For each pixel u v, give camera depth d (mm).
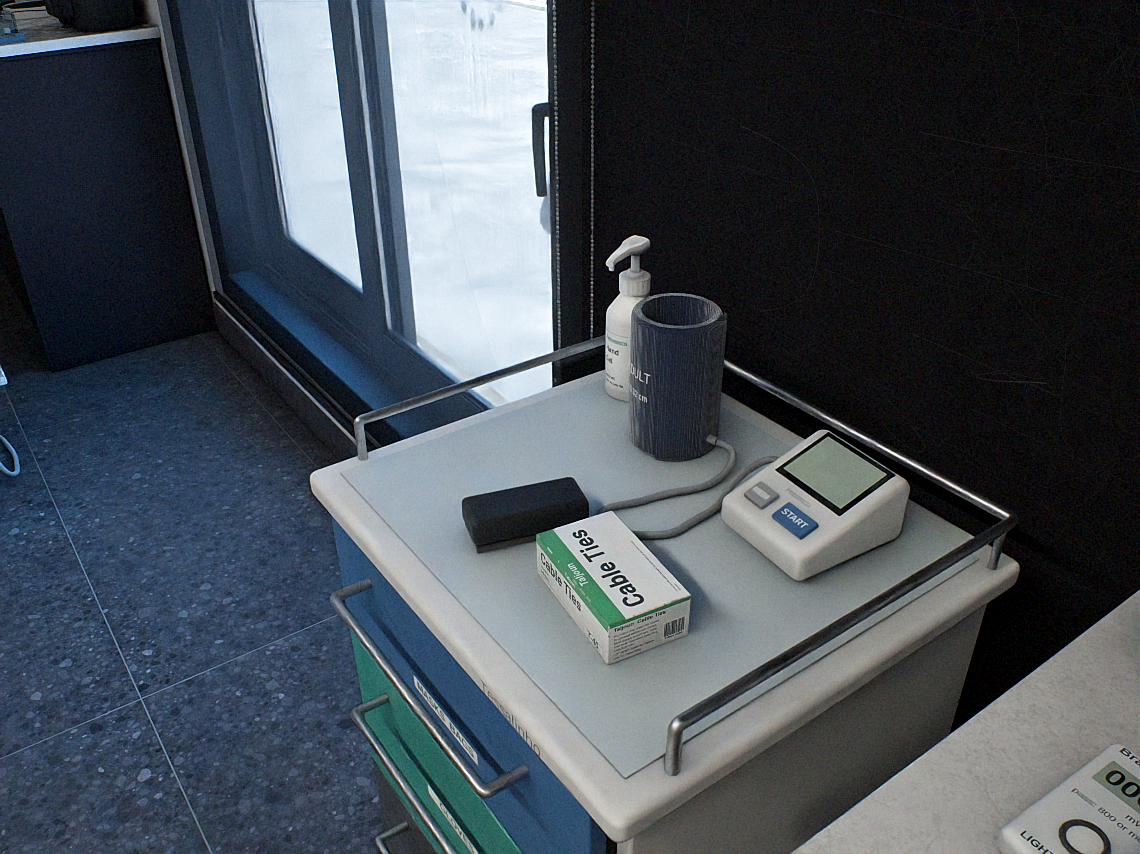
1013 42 768
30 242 2808
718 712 678
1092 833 542
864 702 784
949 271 884
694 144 1107
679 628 735
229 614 2062
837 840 567
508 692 700
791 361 1088
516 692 698
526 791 732
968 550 759
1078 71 733
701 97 1074
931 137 856
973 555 822
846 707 768
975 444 919
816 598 778
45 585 2144
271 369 2839
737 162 1061
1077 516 853
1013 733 633
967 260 865
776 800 765
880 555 823
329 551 2242
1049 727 636
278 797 1666
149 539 2284
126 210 2928
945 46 817
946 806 586
